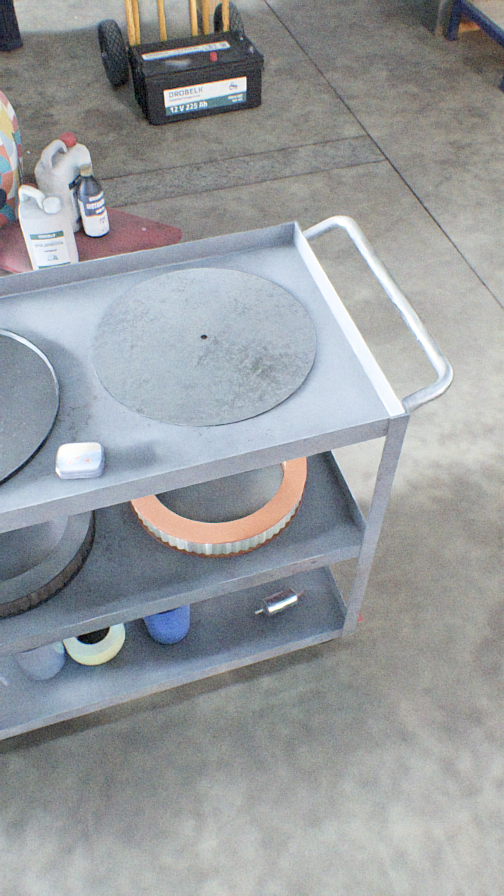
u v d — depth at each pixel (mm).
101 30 3232
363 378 1155
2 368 1160
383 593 1832
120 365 1164
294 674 1704
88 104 3305
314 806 1532
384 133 3168
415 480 2044
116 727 1628
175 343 1189
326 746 1606
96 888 1439
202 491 1442
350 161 3032
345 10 3932
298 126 3199
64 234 2321
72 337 1208
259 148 3088
